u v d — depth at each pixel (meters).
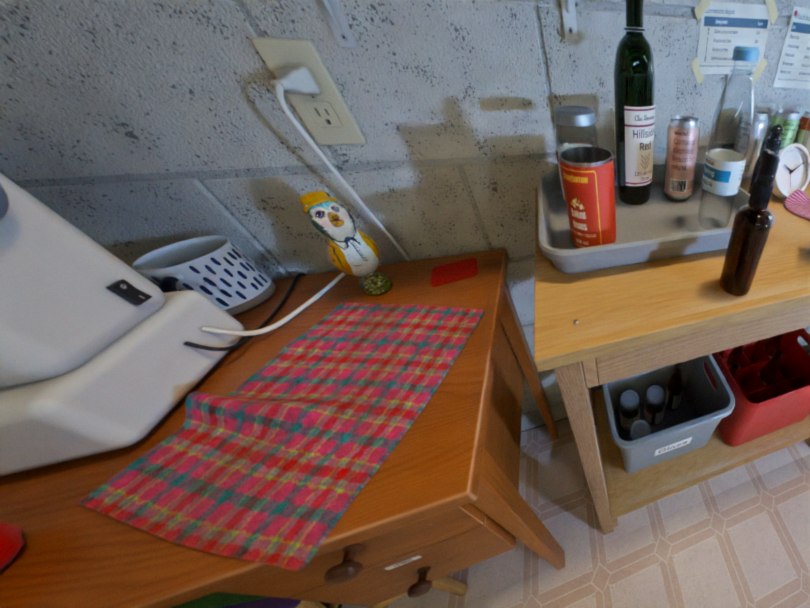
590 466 0.530
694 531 0.905
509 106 0.489
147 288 0.321
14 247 0.248
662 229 0.460
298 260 0.525
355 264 0.445
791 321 0.444
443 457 0.310
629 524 0.912
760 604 0.792
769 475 1.033
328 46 0.386
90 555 0.243
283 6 0.356
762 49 0.561
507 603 0.774
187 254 0.435
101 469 0.289
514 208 0.593
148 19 0.332
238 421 0.315
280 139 0.425
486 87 0.464
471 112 0.477
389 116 0.448
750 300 0.344
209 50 0.358
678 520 0.924
